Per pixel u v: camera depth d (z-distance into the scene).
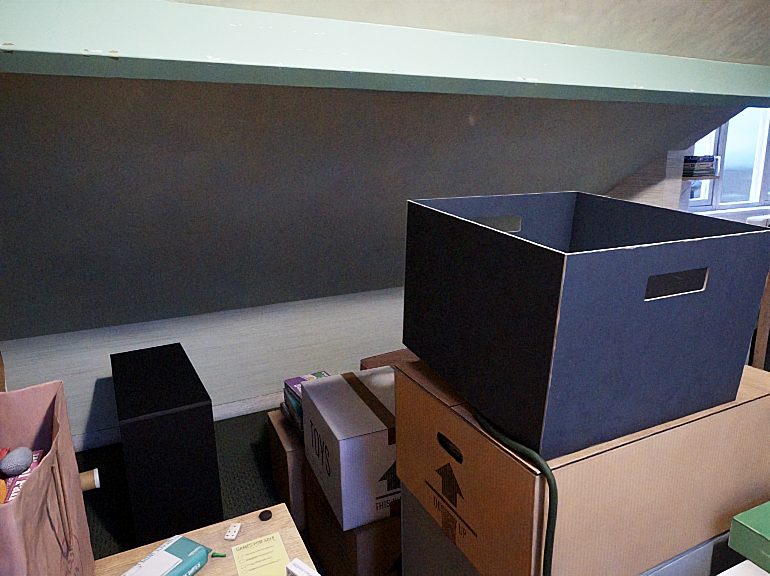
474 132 1.759
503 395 0.814
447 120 1.646
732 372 0.904
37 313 2.238
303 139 1.540
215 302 2.703
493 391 0.838
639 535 0.872
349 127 1.543
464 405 0.940
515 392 0.785
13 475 0.869
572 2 1.289
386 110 1.511
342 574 1.670
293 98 1.356
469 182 2.126
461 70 1.237
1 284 1.903
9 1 0.877
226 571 1.069
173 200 1.670
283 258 2.376
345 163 1.731
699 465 0.913
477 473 0.875
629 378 0.784
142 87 1.185
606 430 0.798
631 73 1.507
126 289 2.243
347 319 3.222
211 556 1.111
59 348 2.547
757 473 1.006
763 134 4.077
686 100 1.638
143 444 1.752
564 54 1.418
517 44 1.357
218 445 2.696
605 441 0.805
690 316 0.804
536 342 0.728
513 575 0.813
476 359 0.874
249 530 1.188
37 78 1.086
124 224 1.731
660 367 0.810
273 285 2.689
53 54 0.878
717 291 0.815
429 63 1.204
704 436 0.902
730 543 0.939
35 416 0.982
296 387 2.144
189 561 1.046
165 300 2.488
